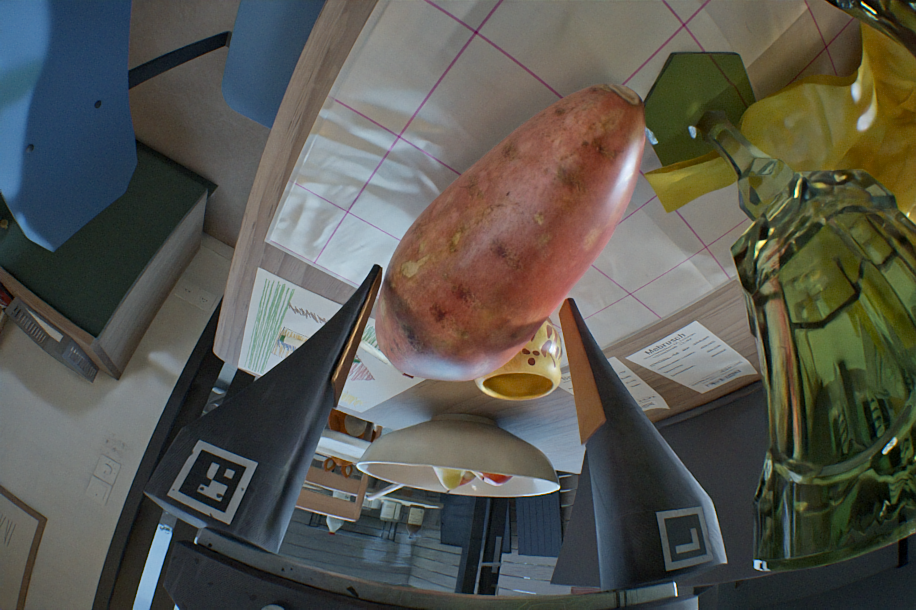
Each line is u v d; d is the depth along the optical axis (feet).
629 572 0.182
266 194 0.746
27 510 1.751
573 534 1.244
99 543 2.114
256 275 0.987
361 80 0.523
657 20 0.357
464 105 0.524
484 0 0.403
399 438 1.312
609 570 0.205
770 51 0.314
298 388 0.324
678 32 0.358
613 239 0.653
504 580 8.080
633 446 0.284
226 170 4.005
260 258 0.924
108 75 0.868
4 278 1.983
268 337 1.292
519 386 0.899
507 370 0.755
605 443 0.305
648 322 0.823
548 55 0.440
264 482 0.234
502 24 0.423
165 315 4.083
